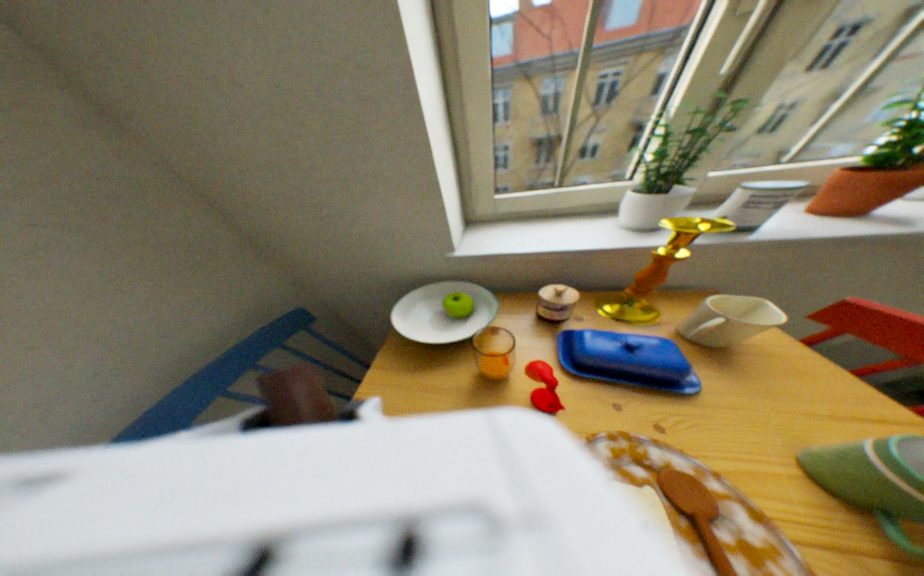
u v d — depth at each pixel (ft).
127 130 1.214
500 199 2.004
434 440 0.182
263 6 0.802
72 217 1.046
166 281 1.337
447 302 1.515
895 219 1.252
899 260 1.328
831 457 0.668
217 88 1.016
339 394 1.803
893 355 2.137
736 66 1.260
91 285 1.089
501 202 2.026
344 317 2.818
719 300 1.146
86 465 0.169
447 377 1.216
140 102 1.098
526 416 0.217
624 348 1.045
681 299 1.513
